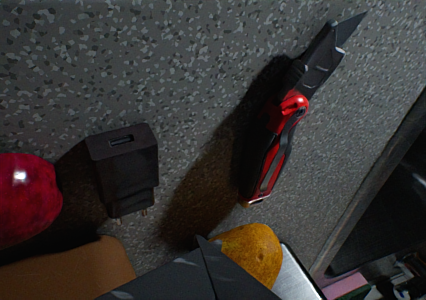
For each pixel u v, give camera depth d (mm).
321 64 227
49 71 168
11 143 184
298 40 224
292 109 233
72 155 205
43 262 233
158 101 206
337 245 507
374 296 755
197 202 292
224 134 251
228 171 282
